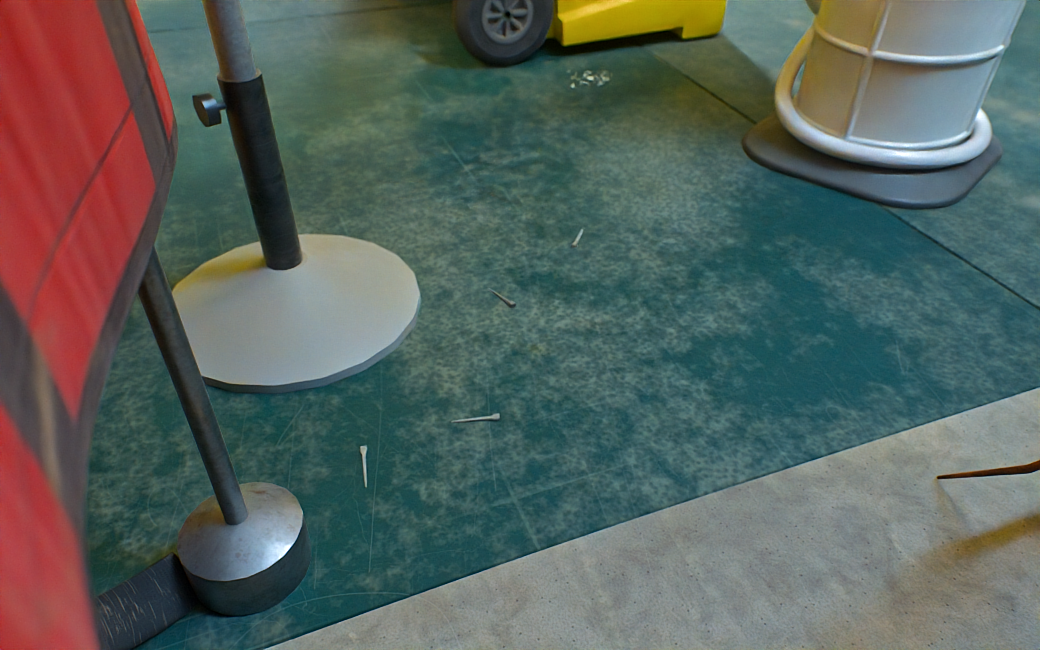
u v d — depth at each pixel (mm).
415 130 1333
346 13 1794
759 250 1048
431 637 618
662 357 878
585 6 1565
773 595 648
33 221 258
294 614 634
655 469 751
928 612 639
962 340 903
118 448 772
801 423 800
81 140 305
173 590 627
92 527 701
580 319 932
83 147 306
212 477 584
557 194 1167
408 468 750
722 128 1339
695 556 676
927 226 1092
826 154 1188
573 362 871
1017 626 632
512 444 774
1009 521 709
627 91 1463
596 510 713
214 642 617
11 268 234
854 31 1096
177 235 1070
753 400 825
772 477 744
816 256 1036
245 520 624
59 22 299
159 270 474
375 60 1577
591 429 791
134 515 710
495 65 1542
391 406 816
